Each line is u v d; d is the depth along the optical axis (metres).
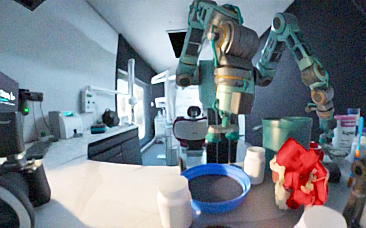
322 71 0.265
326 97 0.270
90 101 1.321
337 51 0.667
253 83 0.638
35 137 0.612
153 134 4.273
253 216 0.171
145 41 2.467
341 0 0.403
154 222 0.175
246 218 0.170
